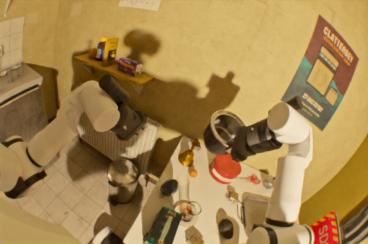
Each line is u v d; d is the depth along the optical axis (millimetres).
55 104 1373
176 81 812
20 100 529
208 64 711
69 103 268
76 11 740
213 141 511
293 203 180
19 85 491
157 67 805
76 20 782
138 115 469
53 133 229
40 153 211
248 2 484
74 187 1008
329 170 695
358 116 442
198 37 657
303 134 239
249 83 686
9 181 104
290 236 141
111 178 899
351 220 277
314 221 653
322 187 777
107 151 1196
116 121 303
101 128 280
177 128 963
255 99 713
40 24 675
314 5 328
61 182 975
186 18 623
